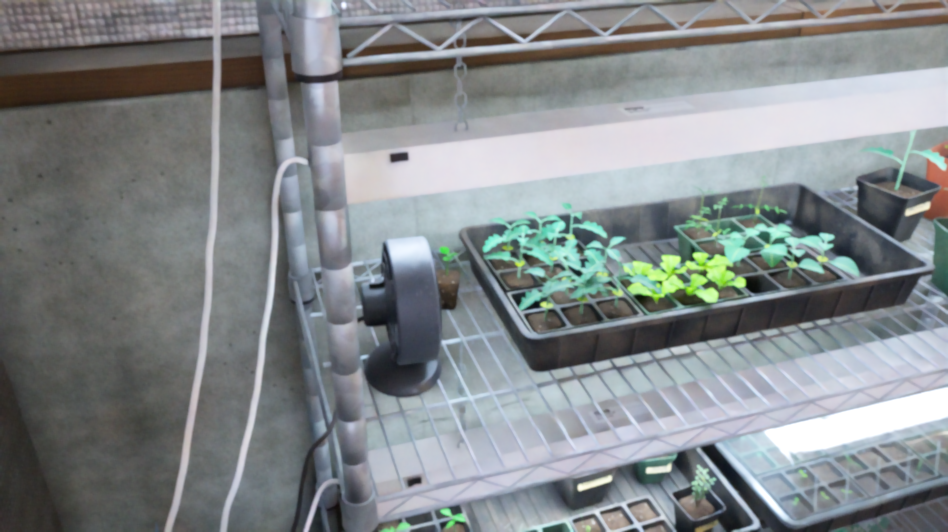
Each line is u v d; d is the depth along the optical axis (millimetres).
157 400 1171
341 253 612
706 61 1180
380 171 796
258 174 1055
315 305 1176
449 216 1173
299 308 1035
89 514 1231
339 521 1398
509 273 991
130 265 1061
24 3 981
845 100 940
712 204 1185
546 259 937
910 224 1162
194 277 1097
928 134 1384
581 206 1236
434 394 1326
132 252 1053
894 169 1202
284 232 1106
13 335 1058
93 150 977
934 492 1255
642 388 1470
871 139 1350
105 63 964
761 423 1149
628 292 946
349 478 726
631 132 869
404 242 845
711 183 1291
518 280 971
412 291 805
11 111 930
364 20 534
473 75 1080
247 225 1084
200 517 1300
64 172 979
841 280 969
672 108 902
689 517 1155
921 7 1266
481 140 821
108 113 962
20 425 1102
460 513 1182
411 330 810
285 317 1170
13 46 999
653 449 1104
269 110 990
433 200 1152
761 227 993
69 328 1077
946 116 975
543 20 1155
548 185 1199
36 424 1130
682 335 937
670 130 882
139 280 1075
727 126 901
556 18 576
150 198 1027
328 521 1244
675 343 942
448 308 1017
